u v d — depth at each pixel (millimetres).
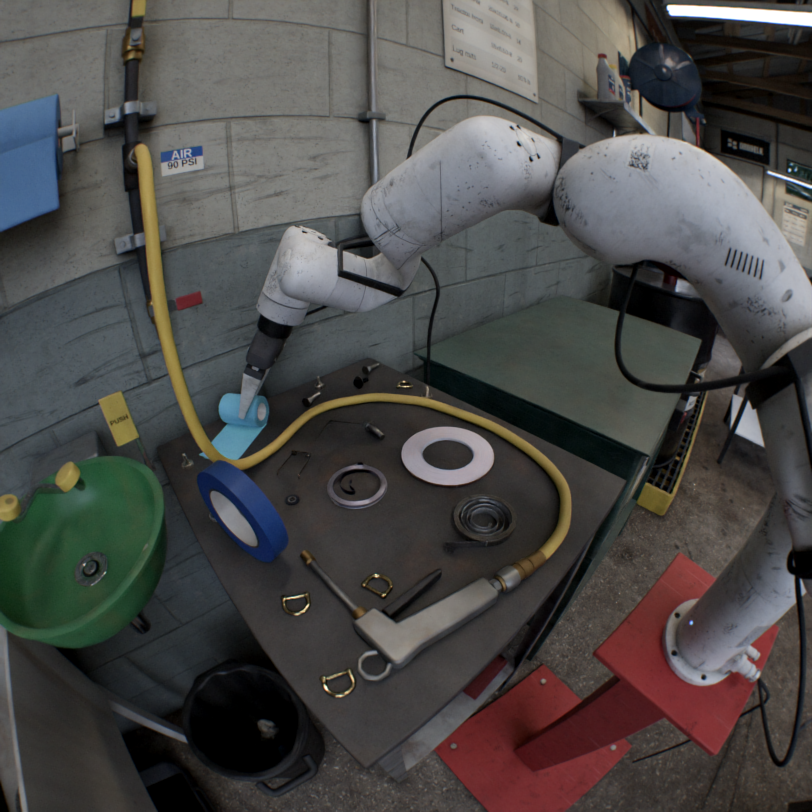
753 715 579
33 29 160
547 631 902
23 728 165
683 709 237
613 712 389
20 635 182
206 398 637
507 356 853
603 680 907
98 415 495
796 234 3458
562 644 1056
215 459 445
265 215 584
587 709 443
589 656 997
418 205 292
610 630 1067
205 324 587
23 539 320
